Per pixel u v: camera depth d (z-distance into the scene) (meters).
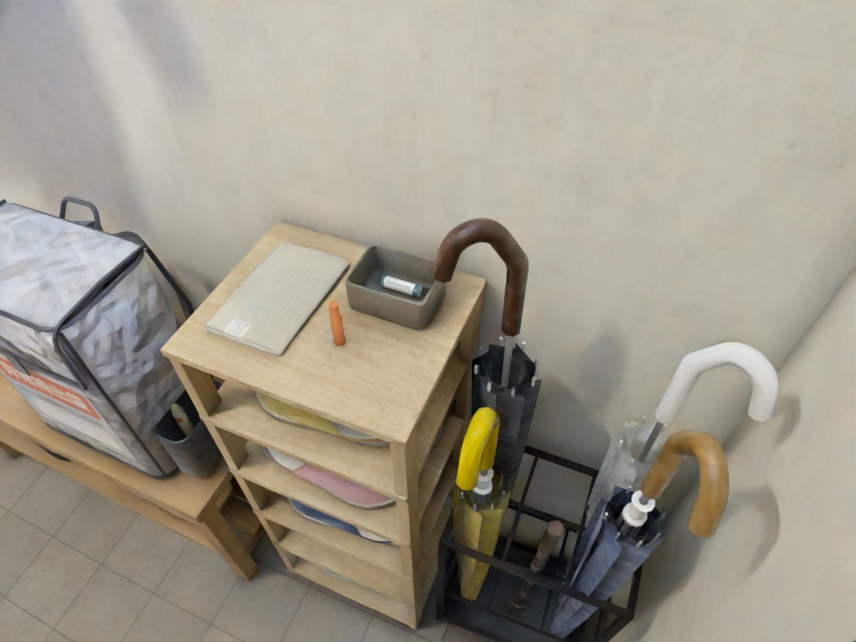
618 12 0.478
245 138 0.759
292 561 1.243
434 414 0.786
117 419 0.844
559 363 0.830
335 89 0.649
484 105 0.591
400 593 1.078
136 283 0.781
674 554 0.876
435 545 1.140
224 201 0.872
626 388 0.811
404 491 0.693
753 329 0.652
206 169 0.835
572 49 0.515
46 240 0.802
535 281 0.736
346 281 0.687
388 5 0.554
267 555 1.324
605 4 0.478
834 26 0.420
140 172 0.904
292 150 0.742
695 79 0.491
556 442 0.978
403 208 0.738
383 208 0.751
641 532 0.704
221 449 0.859
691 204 0.576
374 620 1.229
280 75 0.664
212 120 0.759
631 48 0.494
